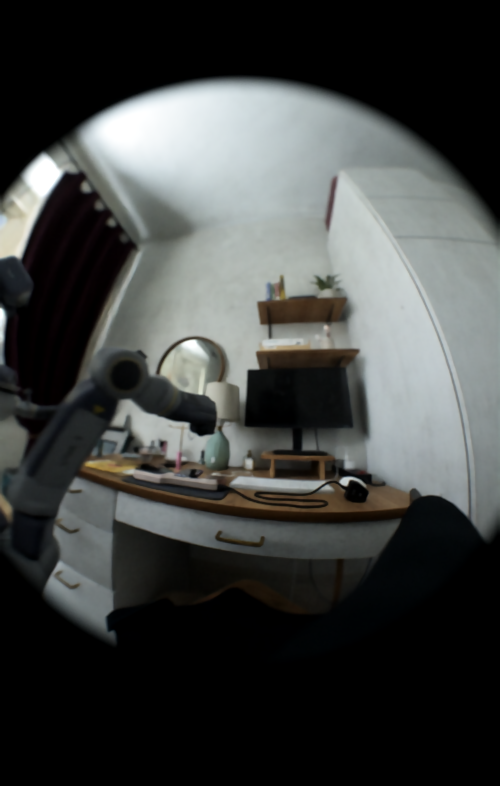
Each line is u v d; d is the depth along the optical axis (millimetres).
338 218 934
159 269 1600
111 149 930
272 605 318
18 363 745
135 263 1751
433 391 394
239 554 742
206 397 367
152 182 1277
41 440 155
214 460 731
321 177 1206
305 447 866
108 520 390
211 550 767
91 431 183
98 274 1294
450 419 331
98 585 326
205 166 1185
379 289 638
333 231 1061
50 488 147
